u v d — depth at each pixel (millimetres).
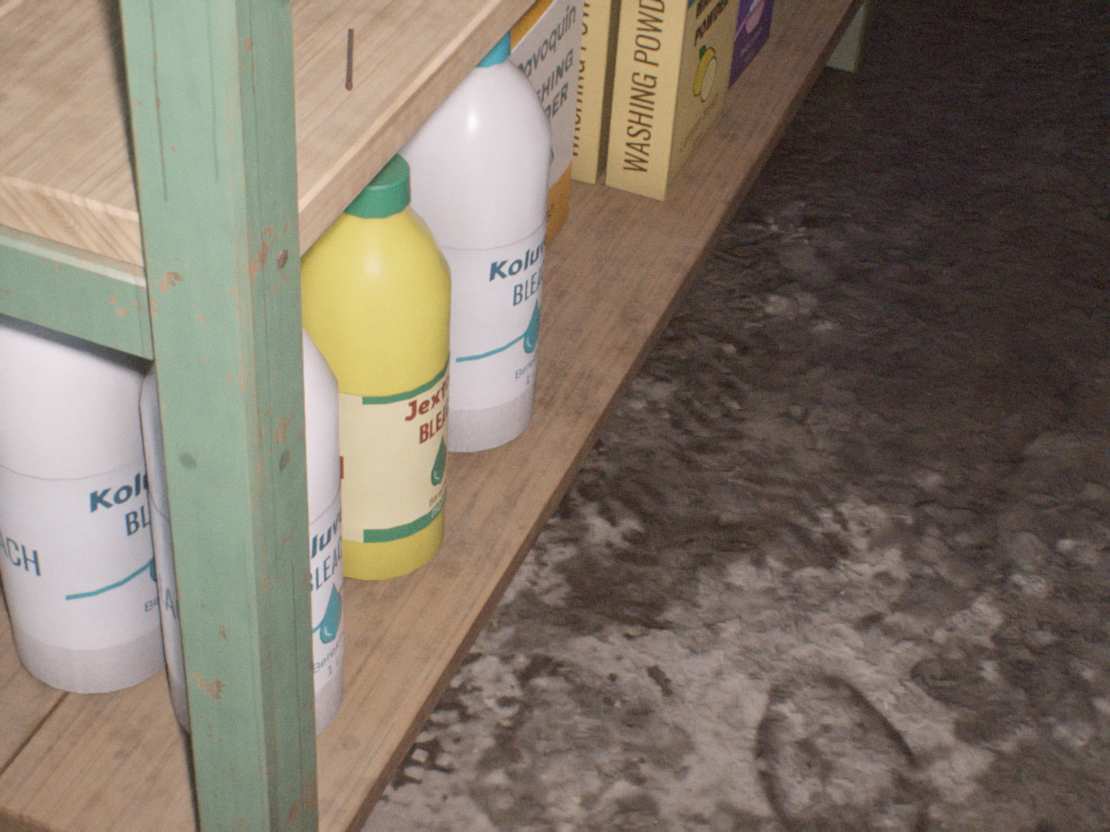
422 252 893
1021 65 1704
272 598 709
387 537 977
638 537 1192
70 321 658
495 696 1082
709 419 1287
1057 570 1192
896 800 1041
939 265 1448
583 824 1015
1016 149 1589
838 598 1161
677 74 1247
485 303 1014
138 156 593
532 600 1144
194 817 880
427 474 966
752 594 1159
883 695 1101
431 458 963
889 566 1186
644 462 1249
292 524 707
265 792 774
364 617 986
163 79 571
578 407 1131
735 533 1201
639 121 1279
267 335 636
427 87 712
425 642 975
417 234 893
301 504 709
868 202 1511
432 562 1021
